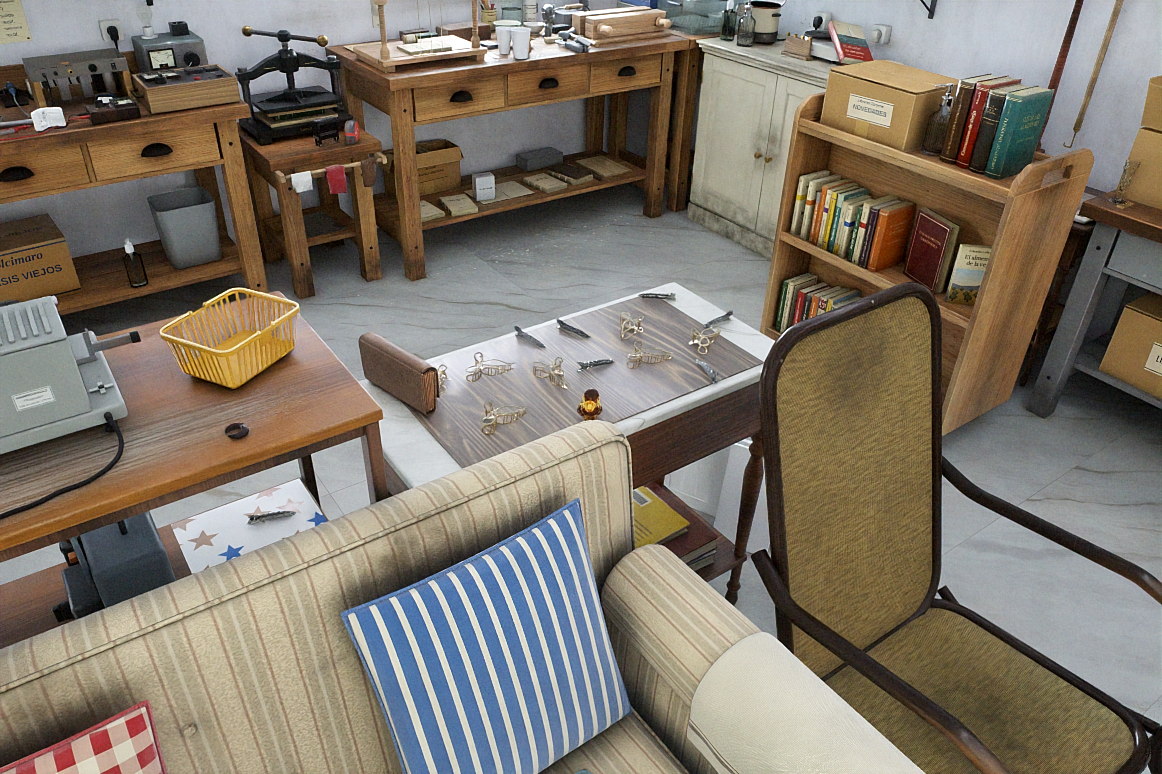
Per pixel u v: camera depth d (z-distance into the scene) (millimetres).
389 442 1542
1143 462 2786
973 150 2428
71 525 1052
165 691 1104
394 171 3899
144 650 1073
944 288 2678
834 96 2716
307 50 3637
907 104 2511
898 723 1512
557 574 1298
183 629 1100
